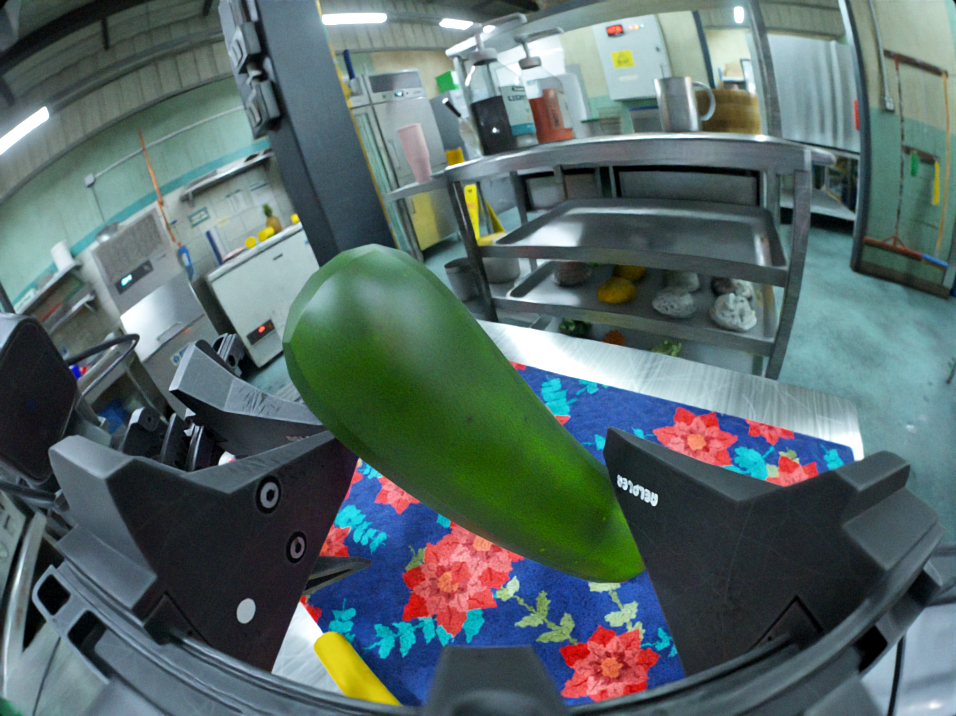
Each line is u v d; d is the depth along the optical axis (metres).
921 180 0.603
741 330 0.459
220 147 2.032
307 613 0.180
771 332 0.424
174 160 1.746
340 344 0.058
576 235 0.656
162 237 1.582
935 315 0.743
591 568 0.093
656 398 0.265
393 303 0.061
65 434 0.058
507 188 4.384
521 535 0.084
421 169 1.282
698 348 0.636
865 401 0.733
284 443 0.121
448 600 0.176
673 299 0.535
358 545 0.222
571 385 0.308
